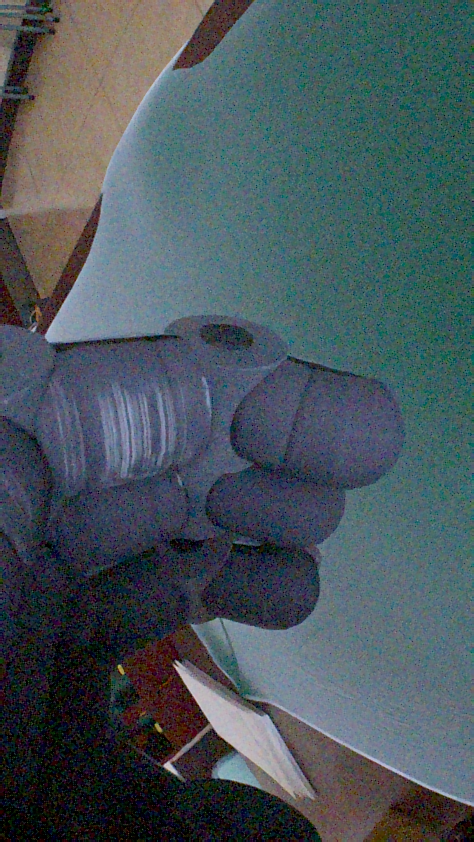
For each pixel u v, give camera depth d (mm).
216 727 861
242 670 602
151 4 1176
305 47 184
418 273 194
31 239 2672
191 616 73
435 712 312
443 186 170
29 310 1661
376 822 509
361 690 381
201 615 73
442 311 193
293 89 199
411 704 332
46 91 1834
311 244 230
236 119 231
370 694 372
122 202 345
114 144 1605
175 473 59
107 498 54
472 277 177
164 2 1138
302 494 59
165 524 59
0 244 2846
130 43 1313
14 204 2679
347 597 337
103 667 59
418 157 172
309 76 190
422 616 281
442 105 156
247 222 257
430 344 203
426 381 213
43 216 2386
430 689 306
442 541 244
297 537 60
